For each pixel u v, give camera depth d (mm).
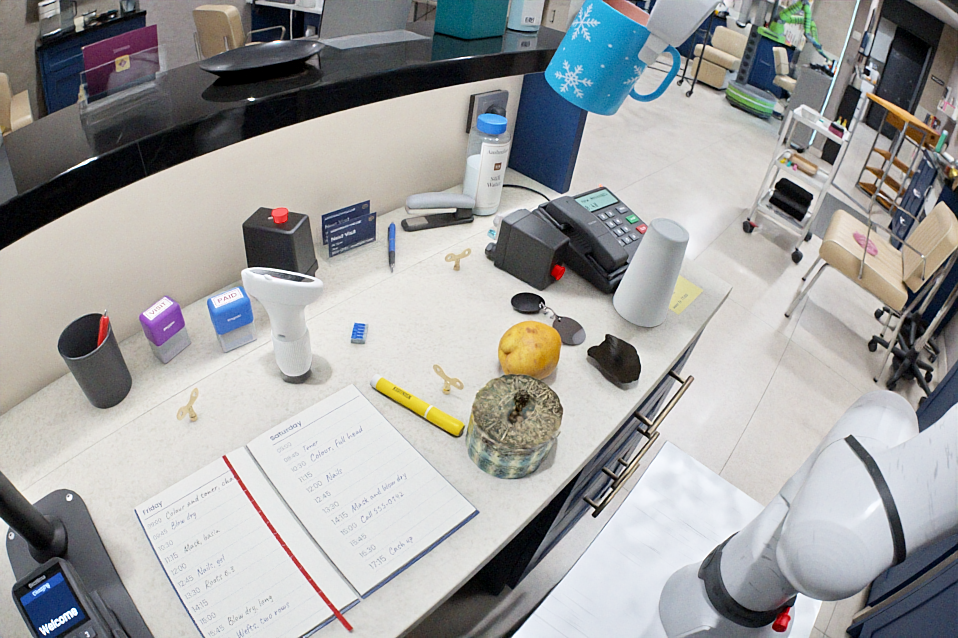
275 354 573
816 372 1896
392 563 450
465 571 463
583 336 721
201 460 502
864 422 376
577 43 483
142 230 548
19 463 431
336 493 495
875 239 1955
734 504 729
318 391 597
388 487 510
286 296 496
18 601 265
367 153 778
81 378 475
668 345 735
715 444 1568
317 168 721
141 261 569
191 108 413
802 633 560
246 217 672
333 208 792
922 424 1415
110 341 492
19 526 320
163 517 435
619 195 2740
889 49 6620
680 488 746
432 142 874
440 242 846
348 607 417
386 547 461
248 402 569
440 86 603
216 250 661
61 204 327
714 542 678
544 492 538
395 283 757
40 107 2186
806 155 4306
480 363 664
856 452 339
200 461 501
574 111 910
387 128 778
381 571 442
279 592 409
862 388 1862
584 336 721
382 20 651
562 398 638
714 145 3762
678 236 676
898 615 843
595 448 589
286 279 497
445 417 575
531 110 975
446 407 606
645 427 1114
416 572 456
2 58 1754
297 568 430
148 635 345
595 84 501
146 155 373
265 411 564
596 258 795
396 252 812
